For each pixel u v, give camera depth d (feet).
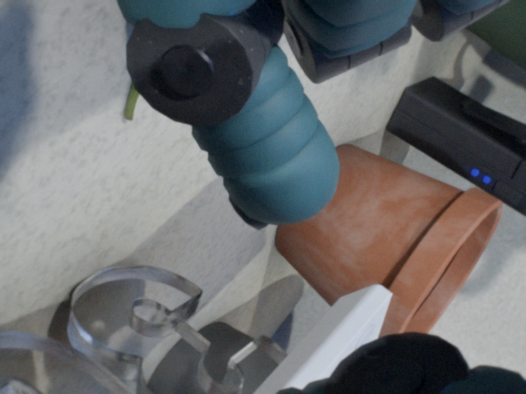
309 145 0.362
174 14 0.317
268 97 0.347
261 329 1.972
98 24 0.871
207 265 1.481
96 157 1.007
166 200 1.216
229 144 0.354
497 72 2.282
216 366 1.553
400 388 0.247
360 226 1.542
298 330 2.122
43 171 0.936
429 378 0.248
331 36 0.355
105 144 1.007
